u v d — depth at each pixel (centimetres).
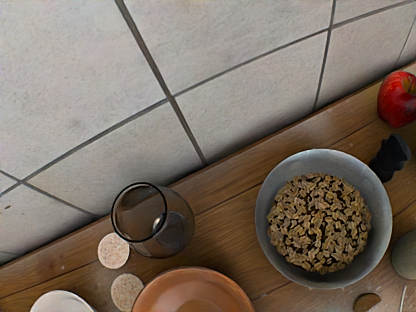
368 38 30.5
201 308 29.6
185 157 36.8
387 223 25.1
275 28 23.7
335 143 36.0
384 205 26.2
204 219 35.4
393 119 31.7
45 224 35.8
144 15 17.7
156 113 27.2
